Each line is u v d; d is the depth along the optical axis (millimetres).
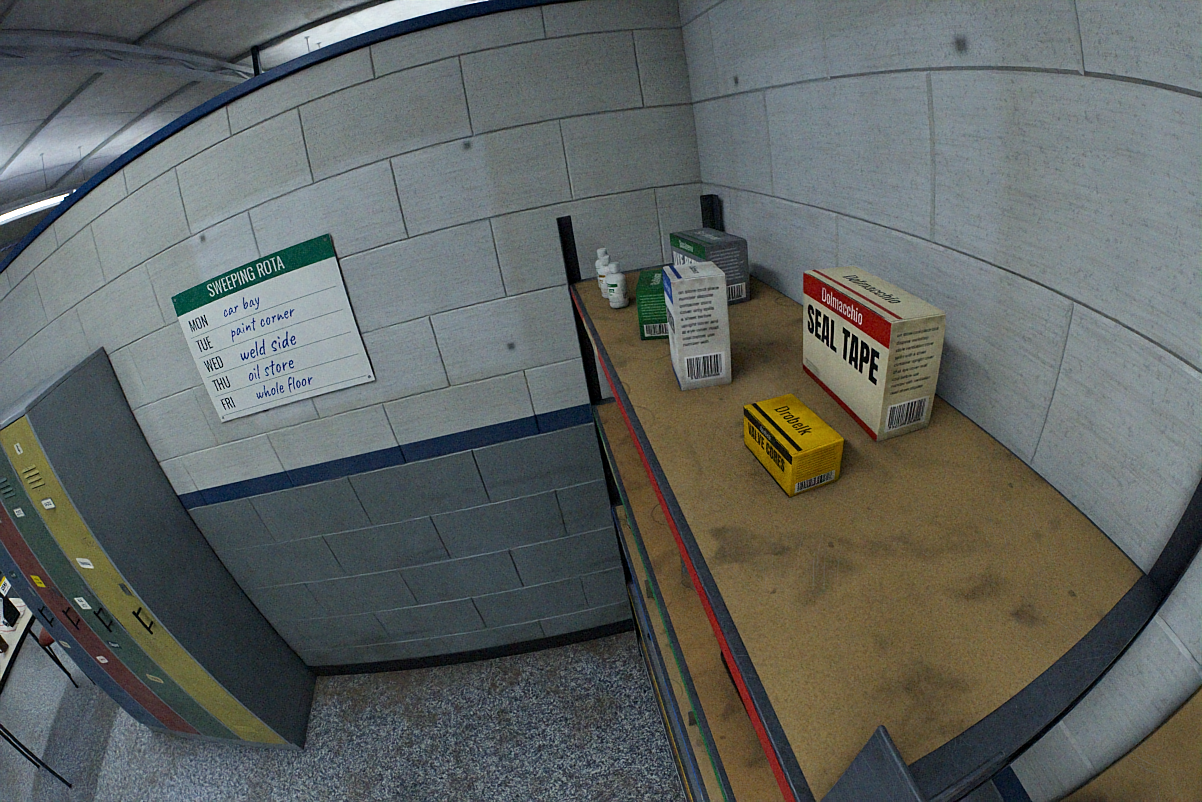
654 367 726
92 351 1028
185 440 1265
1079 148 263
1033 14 238
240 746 1486
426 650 1919
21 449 678
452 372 1374
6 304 794
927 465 446
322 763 1490
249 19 2260
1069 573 283
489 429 1481
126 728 1358
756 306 887
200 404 1228
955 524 371
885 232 606
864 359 490
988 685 236
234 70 2897
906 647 286
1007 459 423
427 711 1765
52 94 1220
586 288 1126
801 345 723
